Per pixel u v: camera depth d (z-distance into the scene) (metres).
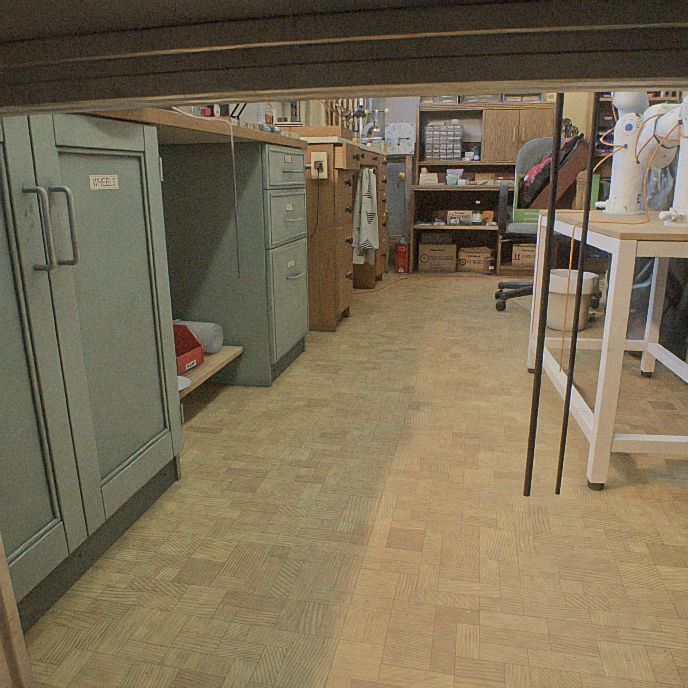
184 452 1.624
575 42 0.300
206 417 1.864
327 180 2.694
